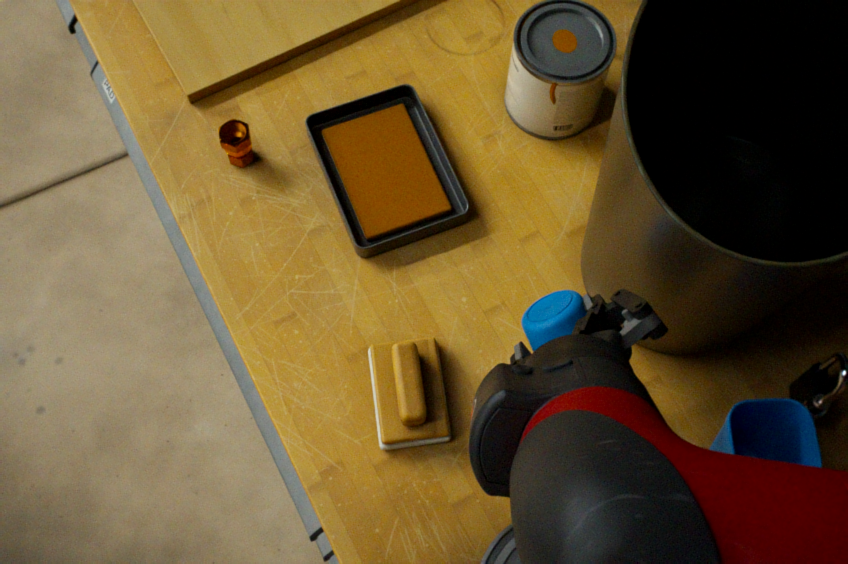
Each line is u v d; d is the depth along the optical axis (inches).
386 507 30.94
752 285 23.62
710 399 32.57
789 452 29.65
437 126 36.63
